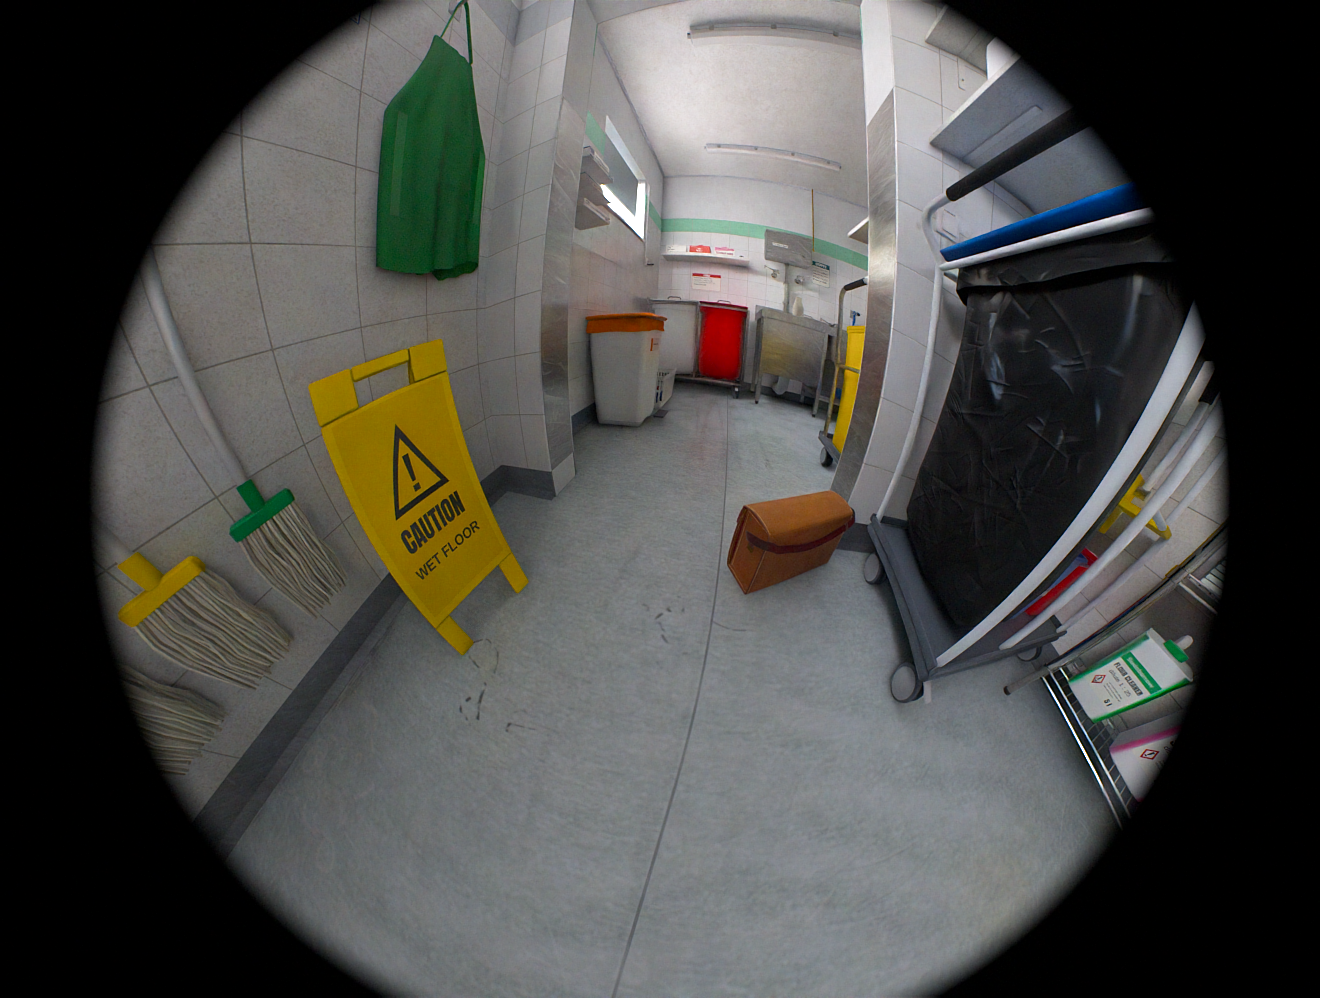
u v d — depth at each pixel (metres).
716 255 1.710
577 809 0.186
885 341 0.412
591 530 0.789
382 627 0.354
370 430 0.227
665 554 0.725
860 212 0.977
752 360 2.485
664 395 1.851
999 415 0.155
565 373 0.808
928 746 0.161
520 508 0.855
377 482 0.252
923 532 0.387
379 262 0.156
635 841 0.146
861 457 0.606
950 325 0.271
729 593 0.619
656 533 0.793
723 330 2.000
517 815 0.149
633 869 0.101
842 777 0.193
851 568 0.664
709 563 0.702
